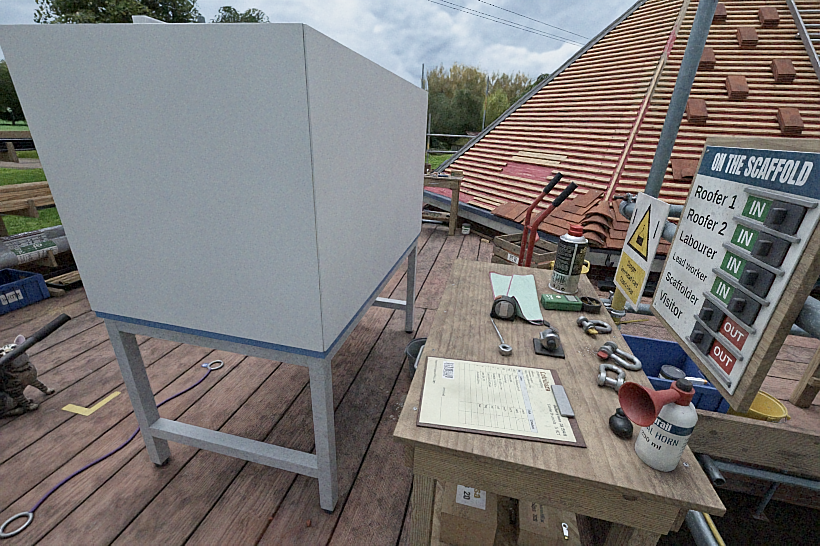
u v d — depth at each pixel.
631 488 0.574
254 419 1.667
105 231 1.001
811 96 3.775
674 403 0.576
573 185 1.459
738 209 0.675
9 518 1.217
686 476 0.599
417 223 2.054
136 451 1.480
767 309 0.578
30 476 1.359
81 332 2.263
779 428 1.525
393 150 1.395
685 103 1.152
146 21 0.765
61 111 0.888
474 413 0.703
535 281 1.358
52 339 2.173
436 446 0.636
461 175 4.611
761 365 0.583
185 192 0.894
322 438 1.140
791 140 0.578
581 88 4.870
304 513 1.278
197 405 1.731
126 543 1.162
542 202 4.031
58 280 2.862
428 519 0.774
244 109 0.781
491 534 0.952
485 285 1.301
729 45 4.212
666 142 1.200
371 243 1.269
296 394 1.832
